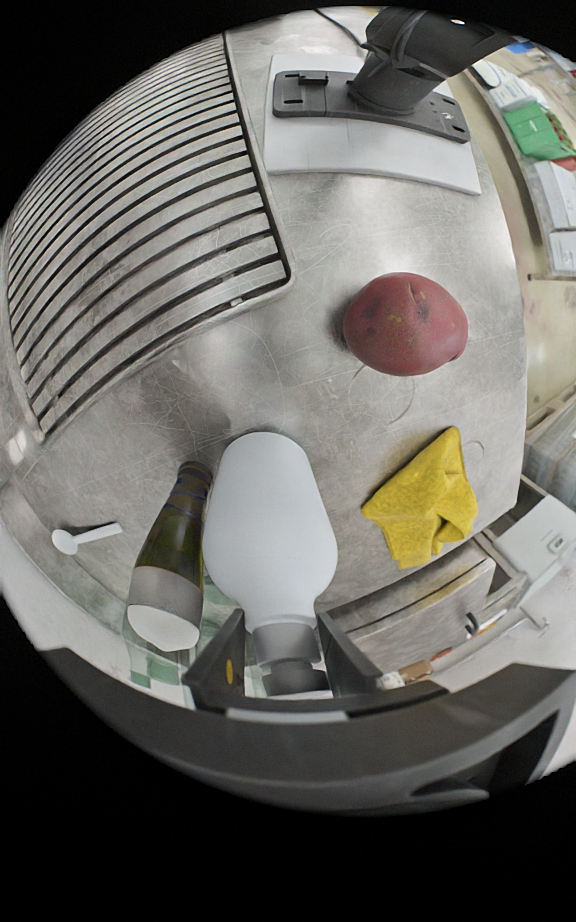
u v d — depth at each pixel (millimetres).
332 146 117
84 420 124
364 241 166
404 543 284
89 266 72
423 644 449
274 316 165
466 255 197
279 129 96
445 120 115
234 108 61
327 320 180
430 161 142
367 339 141
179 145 63
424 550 285
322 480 229
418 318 132
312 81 66
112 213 64
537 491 1363
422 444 256
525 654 861
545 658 758
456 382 243
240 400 178
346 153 123
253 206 106
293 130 100
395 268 182
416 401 234
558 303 1462
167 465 170
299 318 172
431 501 223
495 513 380
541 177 805
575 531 993
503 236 201
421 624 347
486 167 163
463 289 209
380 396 219
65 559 118
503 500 373
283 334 172
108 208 60
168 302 110
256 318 161
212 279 117
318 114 95
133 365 103
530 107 383
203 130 63
